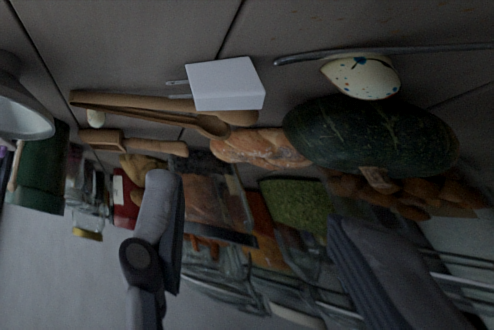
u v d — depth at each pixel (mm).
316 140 158
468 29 108
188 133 287
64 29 170
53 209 279
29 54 209
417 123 133
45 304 1799
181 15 137
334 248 63
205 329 1456
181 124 227
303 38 132
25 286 1911
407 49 116
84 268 1843
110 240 1889
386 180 143
